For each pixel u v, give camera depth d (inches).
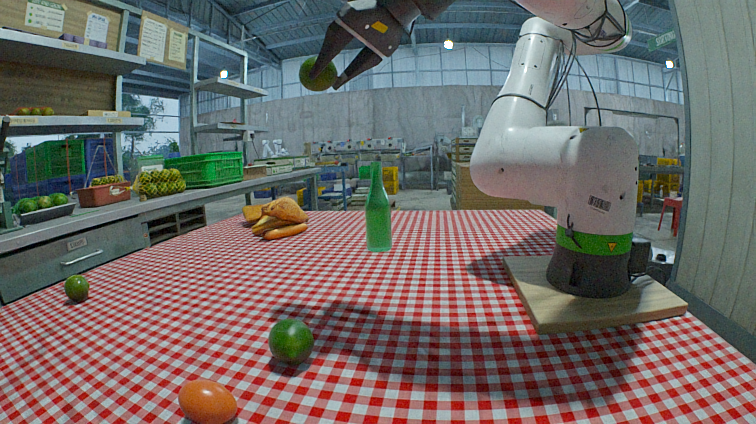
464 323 15.70
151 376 10.22
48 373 7.92
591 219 14.97
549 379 10.32
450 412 9.49
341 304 18.62
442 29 305.99
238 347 13.59
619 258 14.60
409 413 9.63
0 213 17.12
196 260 26.59
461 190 130.39
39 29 27.16
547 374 10.65
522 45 23.80
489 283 20.48
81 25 36.06
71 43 29.28
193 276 22.60
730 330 34.46
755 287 29.92
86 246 25.15
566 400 8.91
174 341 13.32
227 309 17.50
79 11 34.48
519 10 253.27
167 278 21.80
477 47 328.93
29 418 5.23
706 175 46.15
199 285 20.89
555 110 266.76
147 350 12.06
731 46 31.49
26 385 6.61
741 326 31.79
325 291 20.52
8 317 10.79
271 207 32.44
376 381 11.54
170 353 12.23
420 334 14.99
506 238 30.84
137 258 26.40
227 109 389.18
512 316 15.82
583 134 15.44
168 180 41.37
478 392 10.37
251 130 92.29
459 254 26.94
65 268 21.87
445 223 38.80
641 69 290.87
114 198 36.17
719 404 5.53
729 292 36.99
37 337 10.09
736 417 4.66
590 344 11.95
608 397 8.36
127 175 155.86
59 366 8.68
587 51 22.05
